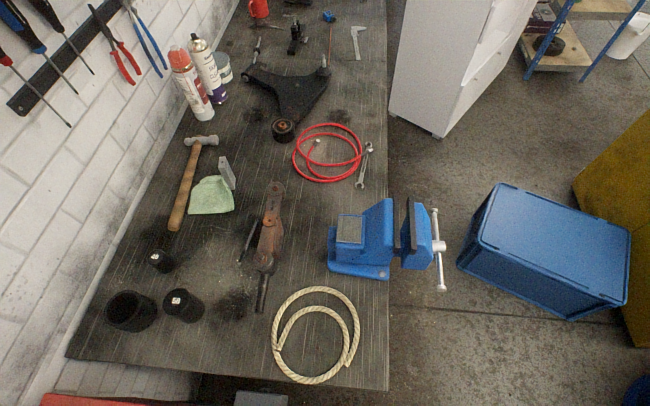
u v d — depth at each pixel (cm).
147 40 91.2
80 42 68.1
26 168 59.8
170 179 92.1
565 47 245.4
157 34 95.5
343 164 92.8
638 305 136.7
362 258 71.4
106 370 83.6
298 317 70.1
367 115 104.3
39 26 60.5
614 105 228.9
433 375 139.7
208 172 93.1
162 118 100.6
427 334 148.9
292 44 124.4
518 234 140.8
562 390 135.4
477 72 183.3
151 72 93.9
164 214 85.6
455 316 153.0
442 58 172.8
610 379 137.1
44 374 66.2
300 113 100.5
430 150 210.6
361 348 66.3
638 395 128.4
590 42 271.7
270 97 110.6
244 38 131.3
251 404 64.8
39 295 64.0
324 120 103.6
